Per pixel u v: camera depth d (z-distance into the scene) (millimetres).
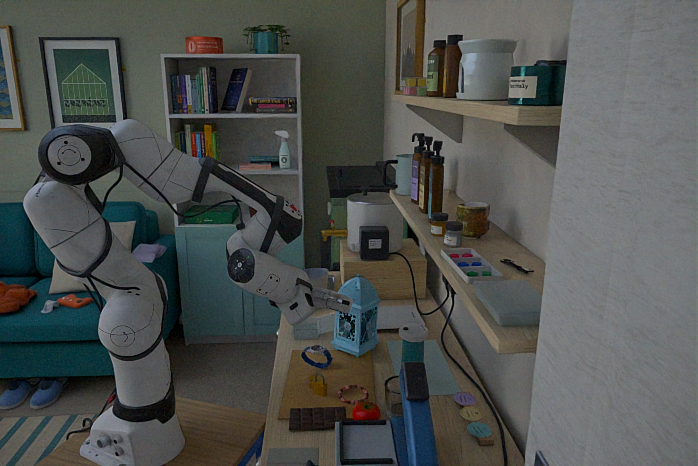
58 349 2464
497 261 942
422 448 866
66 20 2875
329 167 2556
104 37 2880
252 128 3052
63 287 2676
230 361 2902
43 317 2437
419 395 924
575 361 526
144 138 1011
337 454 944
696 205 357
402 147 2463
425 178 1269
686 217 367
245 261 1046
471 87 830
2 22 2860
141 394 1077
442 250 966
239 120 3037
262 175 3127
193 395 2583
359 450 955
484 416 1129
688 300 366
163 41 2931
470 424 1078
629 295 437
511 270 896
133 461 1093
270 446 1035
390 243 1756
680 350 374
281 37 2908
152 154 1012
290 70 2980
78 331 2404
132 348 981
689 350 365
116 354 1011
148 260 2656
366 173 2337
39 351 2462
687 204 365
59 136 905
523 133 697
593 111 485
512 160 1090
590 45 488
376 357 1375
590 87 490
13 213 2873
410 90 1388
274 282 1074
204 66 2949
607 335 478
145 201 3158
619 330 455
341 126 3106
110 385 2668
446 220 1090
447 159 1627
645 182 414
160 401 1102
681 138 370
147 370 1065
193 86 2774
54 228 965
